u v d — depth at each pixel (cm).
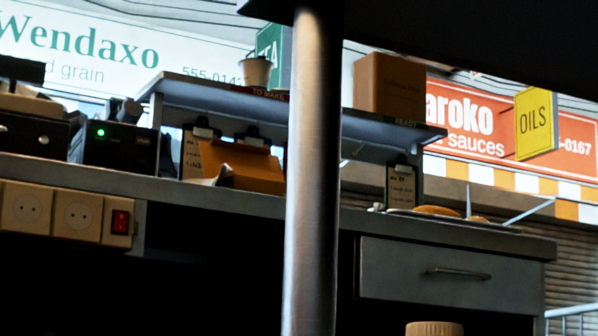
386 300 199.6
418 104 271.0
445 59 85.1
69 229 169.2
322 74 72.5
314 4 73.9
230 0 806.8
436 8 75.8
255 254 245.8
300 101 72.3
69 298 228.8
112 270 234.9
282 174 231.6
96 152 191.4
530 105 852.1
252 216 190.1
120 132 194.3
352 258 201.2
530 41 80.9
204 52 775.2
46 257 228.4
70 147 706.4
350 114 253.6
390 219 202.9
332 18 73.8
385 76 267.1
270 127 253.7
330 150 71.3
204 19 792.3
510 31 79.2
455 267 208.7
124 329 233.1
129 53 746.5
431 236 206.6
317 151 70.9
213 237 227.7
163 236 229.1
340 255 205.9
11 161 170.5
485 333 238.5
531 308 215.6
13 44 706.8
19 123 180.8
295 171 71.1
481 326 233.9
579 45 81.1
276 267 232.5
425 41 82.1
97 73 731.5
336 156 71.7
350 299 199.4
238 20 806.1
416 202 266.4
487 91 880.4
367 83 267.8
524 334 219.7
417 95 271.5
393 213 212.4
